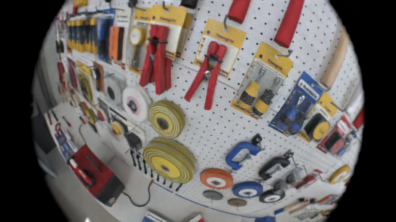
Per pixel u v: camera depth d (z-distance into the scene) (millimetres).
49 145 916
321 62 147
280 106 233
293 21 112
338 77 134
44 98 595
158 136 422
